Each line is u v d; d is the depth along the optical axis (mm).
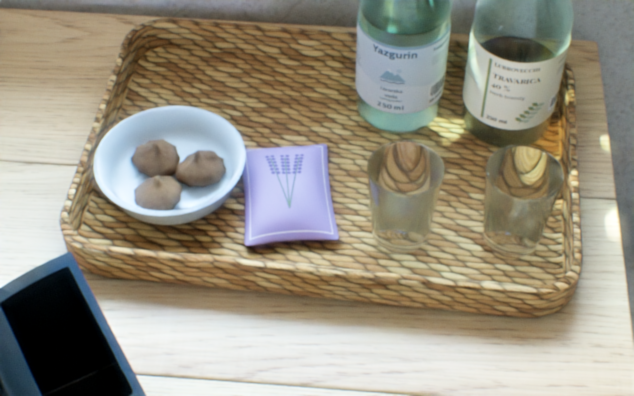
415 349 643
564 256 677
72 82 793
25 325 545
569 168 700
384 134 750
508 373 632
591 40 851
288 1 846
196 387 626
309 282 651
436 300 650
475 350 643
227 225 697
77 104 778
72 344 576
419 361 638
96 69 802
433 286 640
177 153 717
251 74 790
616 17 831
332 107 768
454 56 784
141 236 691
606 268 682
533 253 682
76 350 581
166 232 693
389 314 659
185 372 632
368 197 713
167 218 668
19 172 735
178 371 633
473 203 709
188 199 702
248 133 751
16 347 508
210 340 647
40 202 717
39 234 700
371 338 648
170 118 726
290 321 656
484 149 741
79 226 693
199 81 785
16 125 764
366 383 628
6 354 508
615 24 837
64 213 672
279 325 654
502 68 684
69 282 540
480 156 737
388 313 660
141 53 799
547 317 658
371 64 708
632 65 867
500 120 717
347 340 647
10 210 713
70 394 593
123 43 776
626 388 626
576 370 634
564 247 681
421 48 688
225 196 681
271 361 637
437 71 715
